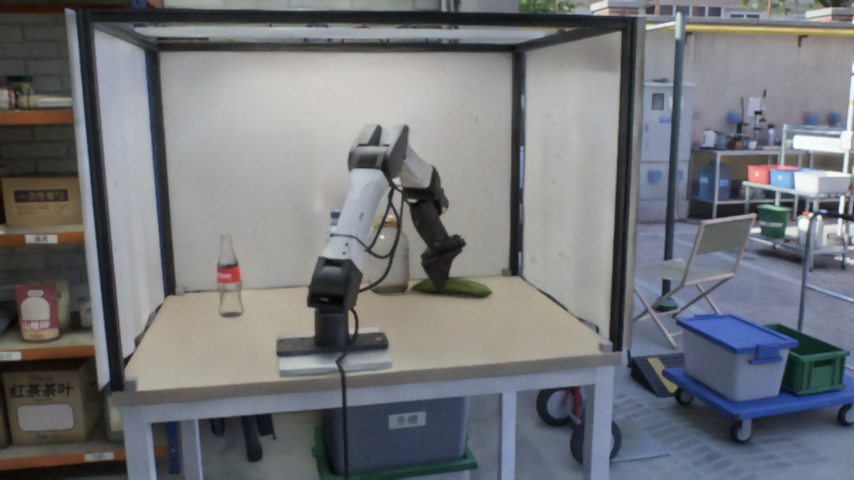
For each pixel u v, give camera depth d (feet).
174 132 5.353
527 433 9.406
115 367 3.614
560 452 8.880
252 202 5.528
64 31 8.632
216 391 3.726
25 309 7.934
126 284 4.158
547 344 4.305
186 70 5.287
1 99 7.735
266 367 3.963
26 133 8.760
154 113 5.189
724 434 9.287
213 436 9.353
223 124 5.387
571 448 8.388
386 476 6.707
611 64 4.238
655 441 9.088
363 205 4.285
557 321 4.754
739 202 25.132
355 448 6.658
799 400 9.037
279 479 8.268
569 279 4.971
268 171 5.519
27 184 7.949
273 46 5.281
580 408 9.627
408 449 6.800
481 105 5.759
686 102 24.976
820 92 27.136
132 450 3.729
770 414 8.881
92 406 8.686
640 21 3.857
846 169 21.089
